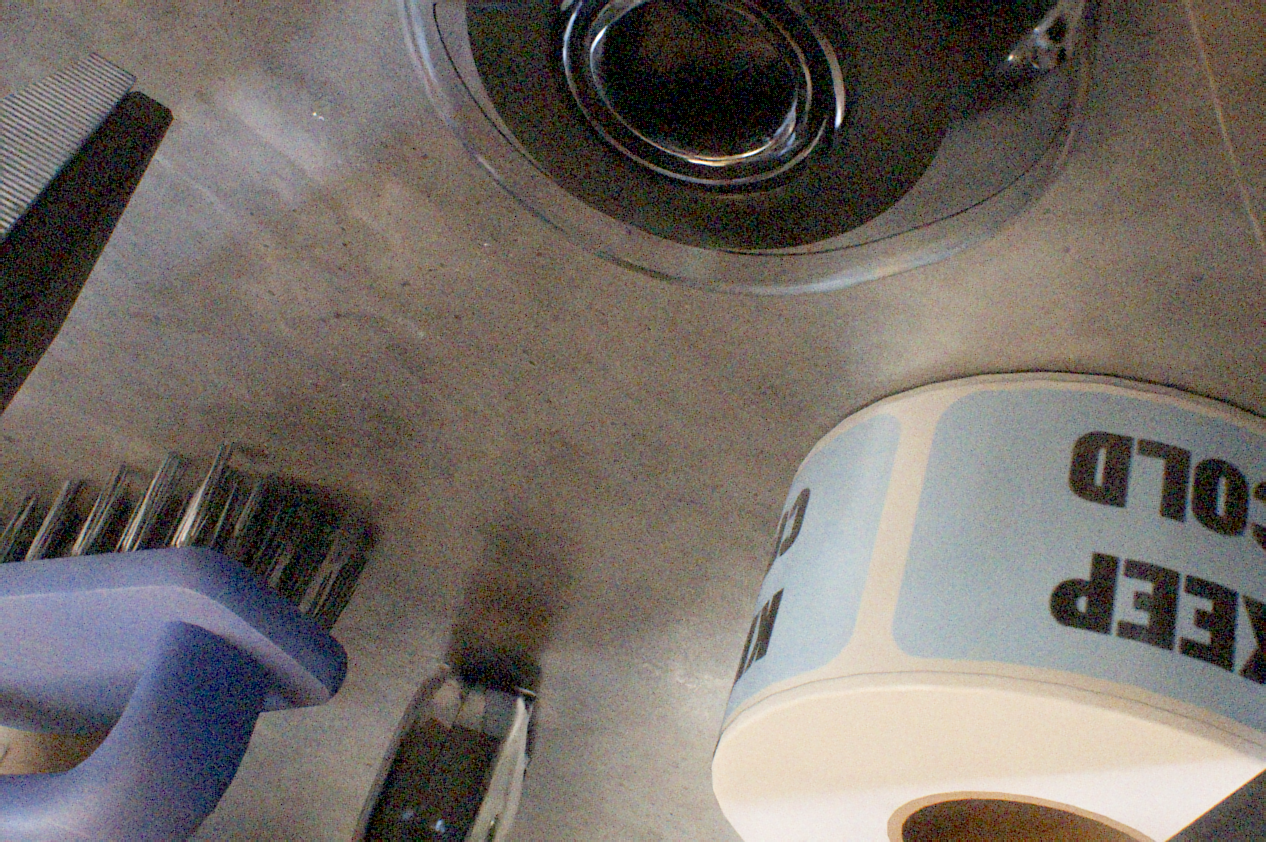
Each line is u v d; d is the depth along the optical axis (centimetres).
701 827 39.4
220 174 23.8
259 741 44.6
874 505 21.6
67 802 27.6
